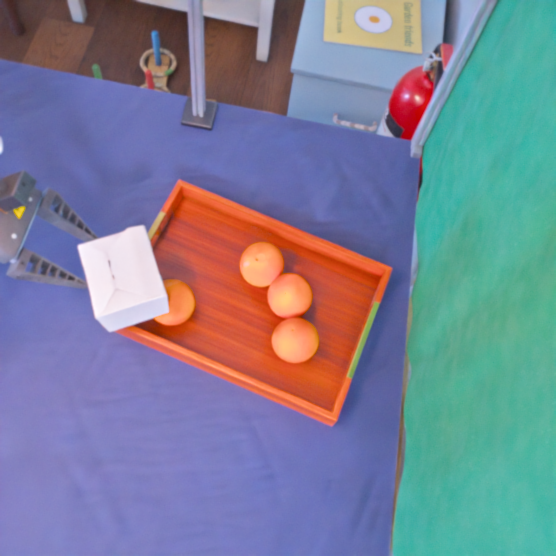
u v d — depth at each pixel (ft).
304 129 3.847
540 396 1.776
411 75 4.264
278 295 3.153
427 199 3.456
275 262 3.210
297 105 5.790
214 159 3.687
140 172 3.597
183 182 3.439
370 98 5.536
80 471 2.900
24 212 2.682
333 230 3.573
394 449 3.095
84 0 7.233
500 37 2.760
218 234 3.455
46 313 3.194
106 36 7.047
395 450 3.094
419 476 2.745
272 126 3.830
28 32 6.953
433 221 3.313
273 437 3.057
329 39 5.504
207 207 3.518
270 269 3.198
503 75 2.552
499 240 2.257
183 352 3.044
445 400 2.605
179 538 2.827
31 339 3.131
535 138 2.123
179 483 2.924
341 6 5.686
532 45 2.307
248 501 2.923
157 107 3.798
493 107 2.628
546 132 2.047
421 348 3.104
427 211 3.438
